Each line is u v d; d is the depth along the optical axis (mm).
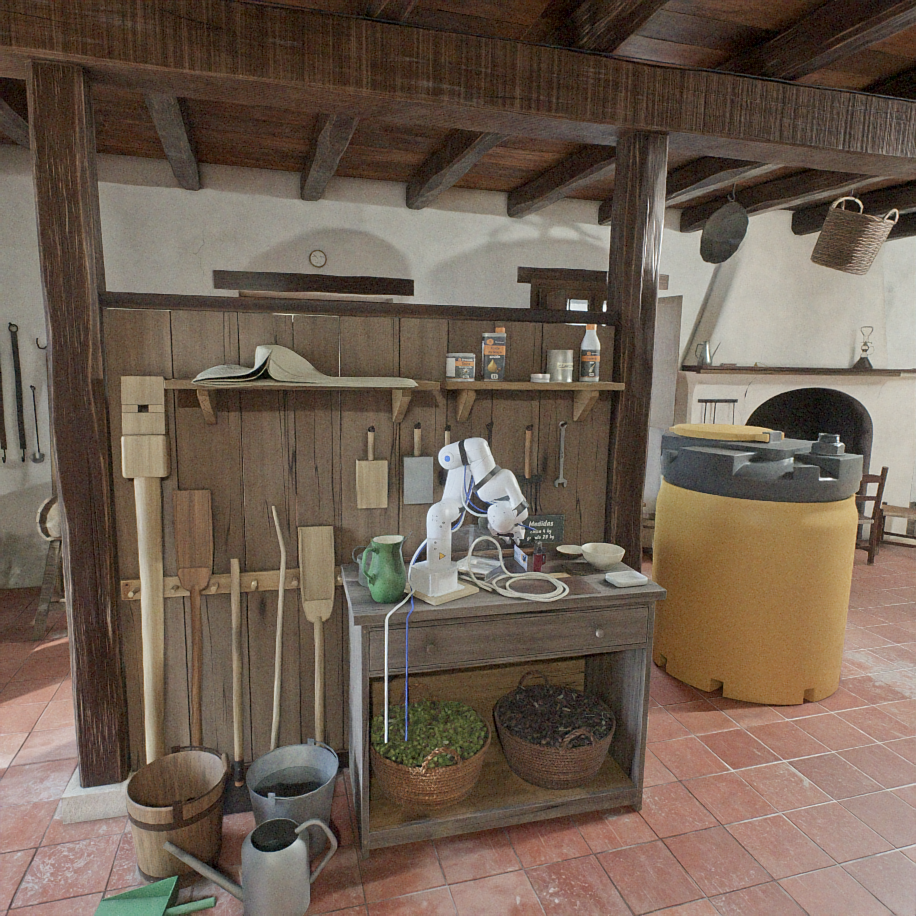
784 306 5494
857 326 5742
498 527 2007
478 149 3392
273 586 2345
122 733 2266
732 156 2686
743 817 2307
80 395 2065
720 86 2422
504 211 4982
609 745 2517
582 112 2304
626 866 2073
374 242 4742
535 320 2456
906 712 3030
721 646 3115
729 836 2213
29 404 4274
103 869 2022
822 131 2561
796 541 2950
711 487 3078
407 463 2364
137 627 2268
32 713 2887
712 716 2965
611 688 2491
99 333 2071
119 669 2235
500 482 1987
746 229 3788
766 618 3017
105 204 4228
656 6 2001
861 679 3342
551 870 2051
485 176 4543
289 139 3847
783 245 5419
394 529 2451
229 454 2260
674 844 2171
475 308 2389
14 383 4232
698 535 3141
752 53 2568
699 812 2329
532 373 2498
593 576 2316
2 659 3388
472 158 3537
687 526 3191
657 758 2646
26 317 4197
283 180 4508
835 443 3030
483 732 2282
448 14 2419
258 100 2188
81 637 2173
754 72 2562
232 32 1989
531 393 2509
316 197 4475
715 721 2924
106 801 2237
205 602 2315
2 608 4058
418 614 1978
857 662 3533
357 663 2094
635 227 2456
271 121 3561
